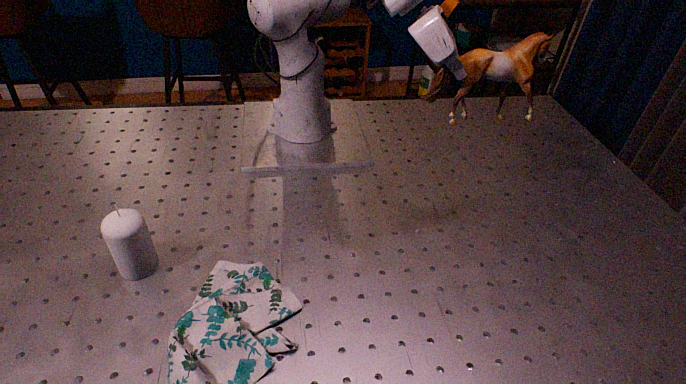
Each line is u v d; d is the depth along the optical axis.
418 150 1.139
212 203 0.945
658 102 1.609
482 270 0.832
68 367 0.650
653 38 1.690
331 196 0.980
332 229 0.899
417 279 0.808
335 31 2.781
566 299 0.787
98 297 0.747
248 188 0.989
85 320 0.712
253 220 0.910
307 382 0.648
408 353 0.692
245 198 0.962
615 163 1.132
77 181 0.982
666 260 0.873
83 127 1.154
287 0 0.872
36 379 0.634
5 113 1.190
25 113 1.195
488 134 1.216
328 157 1.071
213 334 0.668
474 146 1.171
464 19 2.903
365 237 0.886
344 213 0.939
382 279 0.804
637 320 0.759
